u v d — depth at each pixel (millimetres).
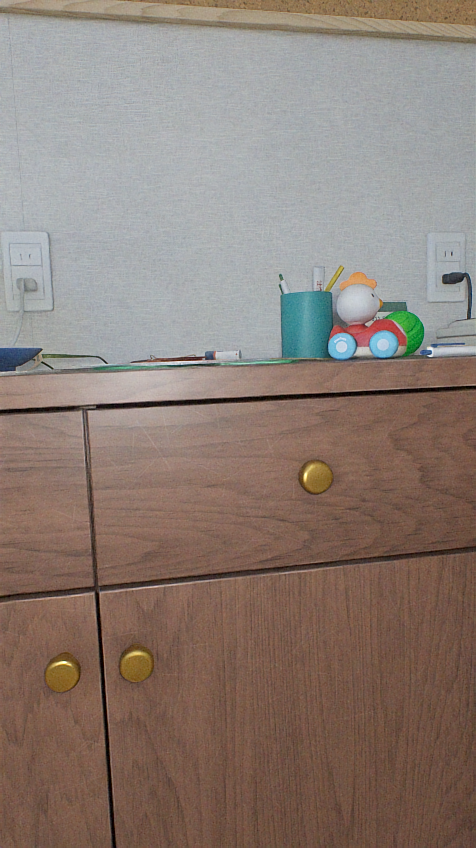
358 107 981
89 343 941
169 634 550
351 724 595
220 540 549
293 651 575
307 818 597
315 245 992
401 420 570
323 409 554
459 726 619
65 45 889
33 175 899
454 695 614
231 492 546
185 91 928
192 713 562
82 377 503
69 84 895
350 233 1001
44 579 523
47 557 521
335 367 544
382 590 586
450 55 1001
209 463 540
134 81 912
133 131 919
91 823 555
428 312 1042
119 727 550
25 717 533
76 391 503
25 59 881
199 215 951
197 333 971
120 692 547
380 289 1021
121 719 550
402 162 1005
